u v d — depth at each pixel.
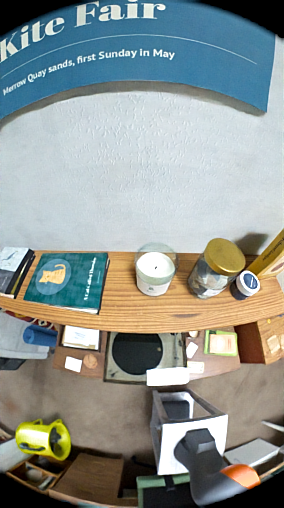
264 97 0.068
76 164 0.180
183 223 0.275
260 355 0.468
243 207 0.228
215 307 0.255
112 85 0.093
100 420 0.734
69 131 0.137
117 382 1.011
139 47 0.050
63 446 0.411
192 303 0.263
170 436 0.334
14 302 0.249
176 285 0.291
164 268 0.254
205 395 0.878
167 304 0.264
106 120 0.131
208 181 0.197
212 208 0.240
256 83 0.058
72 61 0.056
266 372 0.887
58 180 0.199
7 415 0.496
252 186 0.189
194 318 0.243
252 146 0.135
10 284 0.244
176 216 0.262
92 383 0.985
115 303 0.266
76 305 0.233
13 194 0.207
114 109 0.119
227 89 0.078
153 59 0.063
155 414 0.721
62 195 0.224
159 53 0.056
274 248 0.200
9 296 0.248
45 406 0.732
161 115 0.126
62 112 0.113
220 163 0.170
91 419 0.730
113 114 0.125
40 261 0.296
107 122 0.133
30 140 0.135
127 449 0.526
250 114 0.099
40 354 1.009
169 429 0.364
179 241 0.320
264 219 0.243
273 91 0.056
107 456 0.448
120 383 1.006
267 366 0.930
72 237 0.317
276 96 0.060
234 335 0.656
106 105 0.114
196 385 0.961
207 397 0.861
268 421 0.464
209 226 0.277
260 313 0.234
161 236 0.309
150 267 0.257
